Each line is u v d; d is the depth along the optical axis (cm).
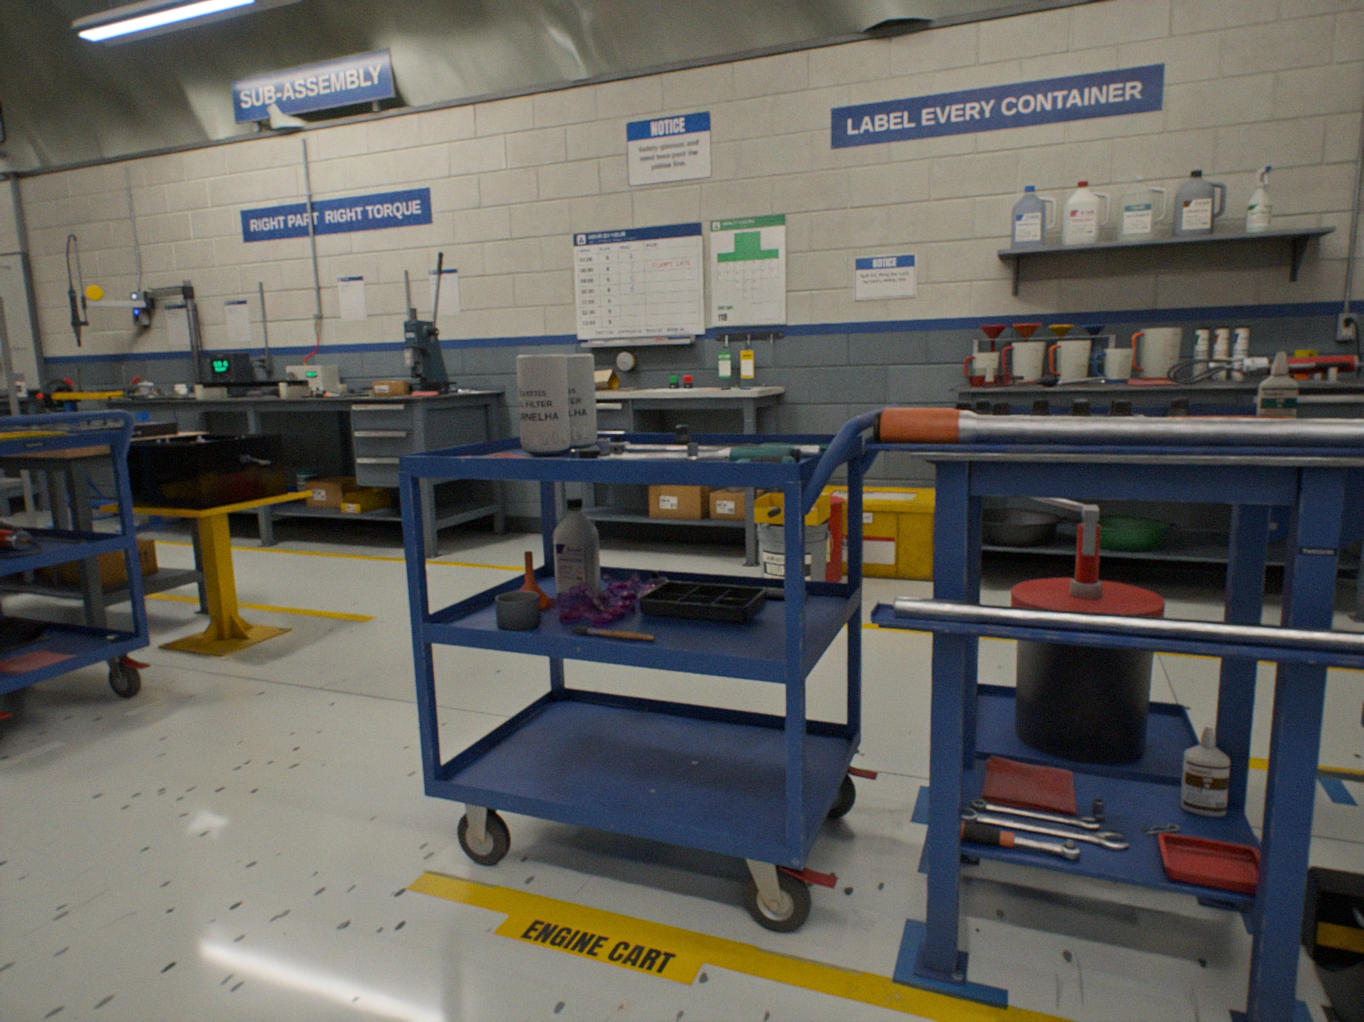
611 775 186.6
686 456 165.9
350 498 535.5
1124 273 406.9
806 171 453.2
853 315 456.0
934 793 144.3
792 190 457.3
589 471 154.9
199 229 615.8
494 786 183.1
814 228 456.3
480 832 182.8
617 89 484.2
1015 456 127.8
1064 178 409.4
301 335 596.8
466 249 537.0
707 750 197.3
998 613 130.1
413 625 175.7
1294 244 380.1
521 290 527.2
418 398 471.1
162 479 319.2
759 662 148.6
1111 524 396.1
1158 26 386.2
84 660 269.2
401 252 555.2
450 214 537.2
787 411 477.6
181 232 622.6
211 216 609.7
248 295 608.7
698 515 471.9
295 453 616.1
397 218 552.0
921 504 403.7
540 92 501.3
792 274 464.4
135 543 283.1
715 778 183.9
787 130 453.3
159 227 629.8
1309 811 124.0
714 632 173.4
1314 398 323.4
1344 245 374.0
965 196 426.7
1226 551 365.0
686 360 494.8
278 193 584.4
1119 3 390.2
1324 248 376.7
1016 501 440.7
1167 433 121.9
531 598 185.0
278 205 586.1
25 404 689.3
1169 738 207.8
